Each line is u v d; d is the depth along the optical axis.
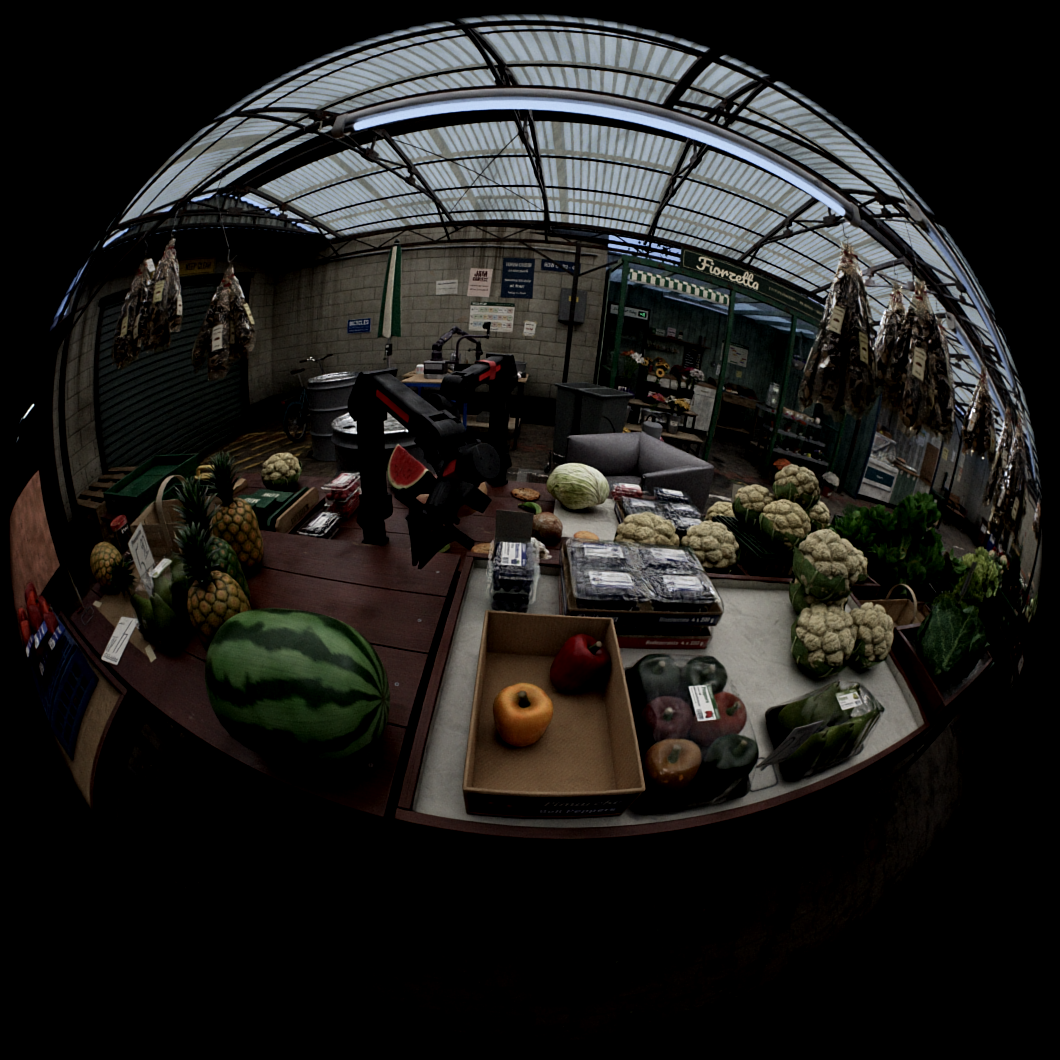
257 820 0.791
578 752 0.478
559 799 0.344
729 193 2.070
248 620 0.356
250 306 3.856
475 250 4.144
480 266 4.270
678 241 3.581
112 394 1.786
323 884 0.665
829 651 0.529
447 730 0.499
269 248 3.616
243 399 4.489
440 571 0.798
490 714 0.527
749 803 0.379
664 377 5.745
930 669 0.430
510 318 4.639
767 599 0.820
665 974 0.391
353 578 0.744
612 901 0.752
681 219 2.994
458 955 0.528
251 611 0.381
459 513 0.969
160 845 0.359
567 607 0.632
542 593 0.798
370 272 4.265
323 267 4.153
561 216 3.541
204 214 1.382
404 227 3.753
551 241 3.751
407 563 0.810
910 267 1.249
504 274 4.324
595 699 0.565
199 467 1.257
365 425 0.777
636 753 0.387
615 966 0.480
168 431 2.980
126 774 0.483
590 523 1.164
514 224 3.694
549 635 0.614
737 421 6.270
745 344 5.798
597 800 0.349
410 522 0.635
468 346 4.860
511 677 0.594
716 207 2.461
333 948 0.410
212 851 0.548
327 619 0.400
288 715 0.296
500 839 0.347
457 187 2.876
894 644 0.590
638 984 0.370
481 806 0.362
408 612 0.681
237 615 0.371
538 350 4.859
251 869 0.582
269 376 4.946
